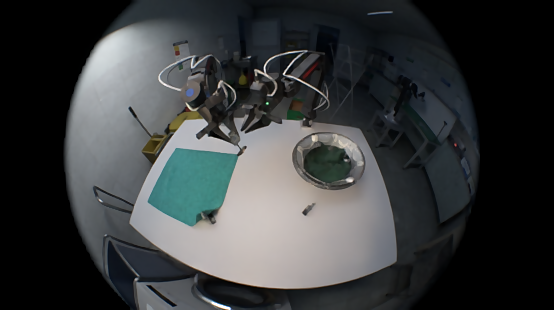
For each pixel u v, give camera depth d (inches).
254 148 25.85
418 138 55.08
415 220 31.25
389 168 54.21
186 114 48.42
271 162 23.57
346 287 22.42
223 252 13.53
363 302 14.73
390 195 43.89
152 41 19.53
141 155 31.69
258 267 12.45
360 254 12.12
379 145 66.15
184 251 12.61
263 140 27.31
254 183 20.82
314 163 22.27
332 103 98.52
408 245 24.57
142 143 31.80
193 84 10.43
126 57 12.27
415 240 24.22
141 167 31.77
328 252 13.30
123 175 22.72
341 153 20.98
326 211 17.40
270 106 16.02
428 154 43.85
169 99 42.32
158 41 22.40
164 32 22.19
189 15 27.92
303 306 20.00
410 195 41.18
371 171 21.60
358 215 16.32
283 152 25.10
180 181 20.43
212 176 21.41
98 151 11.52
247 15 88.59
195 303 7.35
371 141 68.38
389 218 14.76
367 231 14.30
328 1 51.23
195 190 19.47
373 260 10.80
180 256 11.90
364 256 11.72
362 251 12.36
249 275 11.60
